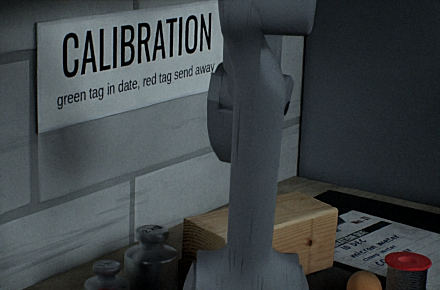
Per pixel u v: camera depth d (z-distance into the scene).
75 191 1.383
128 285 1.208
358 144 1.806
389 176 1.782
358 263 1.433
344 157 1.827
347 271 1.415
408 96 1.733
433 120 1.716
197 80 1.562
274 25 0.797
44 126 1.298
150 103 1.475
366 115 1.786
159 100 1.491
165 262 1.249
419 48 1.706
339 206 1.699
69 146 1.354
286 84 1.143
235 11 0.786
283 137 1.829
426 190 1.747
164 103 1.515
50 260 1.362
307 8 0.786
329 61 1.808
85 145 1.381
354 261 1.440
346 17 1.772
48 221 1.346
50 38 1.280
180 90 1.530
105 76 1.381
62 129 1.337
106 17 1.363
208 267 1.019
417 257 1.308
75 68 1.328
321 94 1.829
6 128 1.254
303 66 1.847
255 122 0.875
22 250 1.314
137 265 1.248
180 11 1.497
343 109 1.810
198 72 1.561
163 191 1.549
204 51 1.565
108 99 1.394
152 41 1.454
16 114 1.264
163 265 1.249
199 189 1.629
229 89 1.128
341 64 1.795
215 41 1.585
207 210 1.659
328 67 1.811
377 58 1.753
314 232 1.375
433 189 1.739
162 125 1.520
